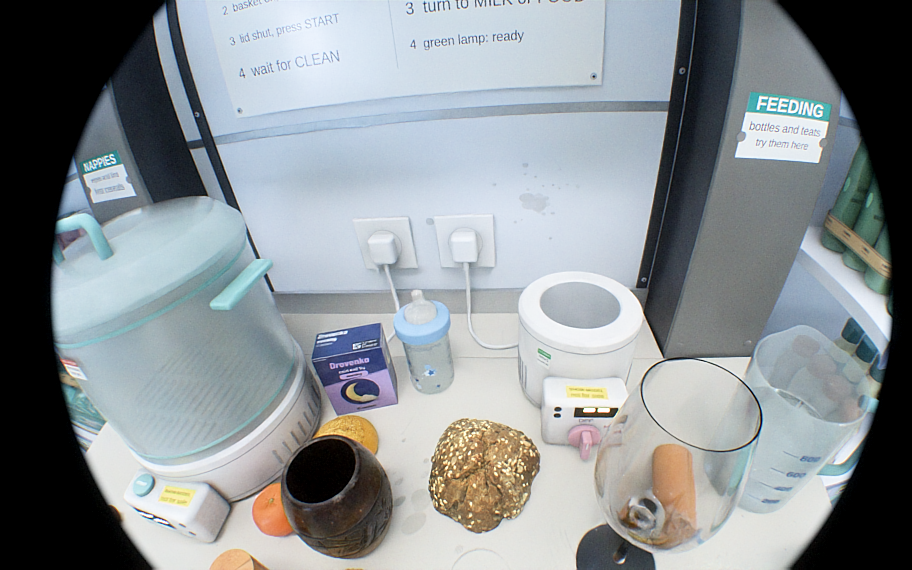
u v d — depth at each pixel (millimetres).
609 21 362
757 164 334
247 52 400
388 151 467
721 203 362
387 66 403
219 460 318
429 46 388
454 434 375
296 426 386
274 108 438
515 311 586
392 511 317
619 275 542
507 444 367
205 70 419
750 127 315
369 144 464
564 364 364
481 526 321
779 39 266
